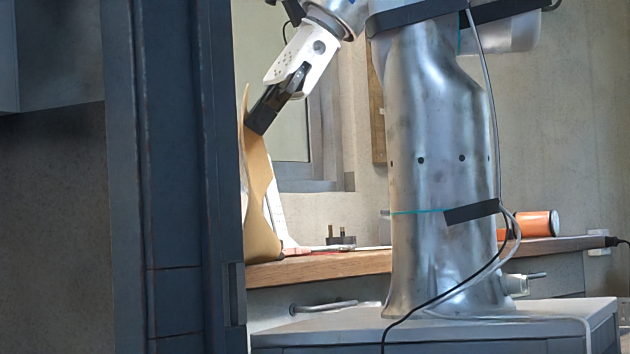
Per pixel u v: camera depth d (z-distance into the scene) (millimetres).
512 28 1280
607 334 1300
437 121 1253
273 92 1562
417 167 1255
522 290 1274
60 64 1138
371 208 2602
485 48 1303
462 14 1266
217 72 1157
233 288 1157
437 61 1264
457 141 1255
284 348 1186
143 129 1070
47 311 1141
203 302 1112
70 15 1132
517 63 3308
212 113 1128
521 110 3305
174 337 1076
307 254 1918
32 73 1160
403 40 1265
